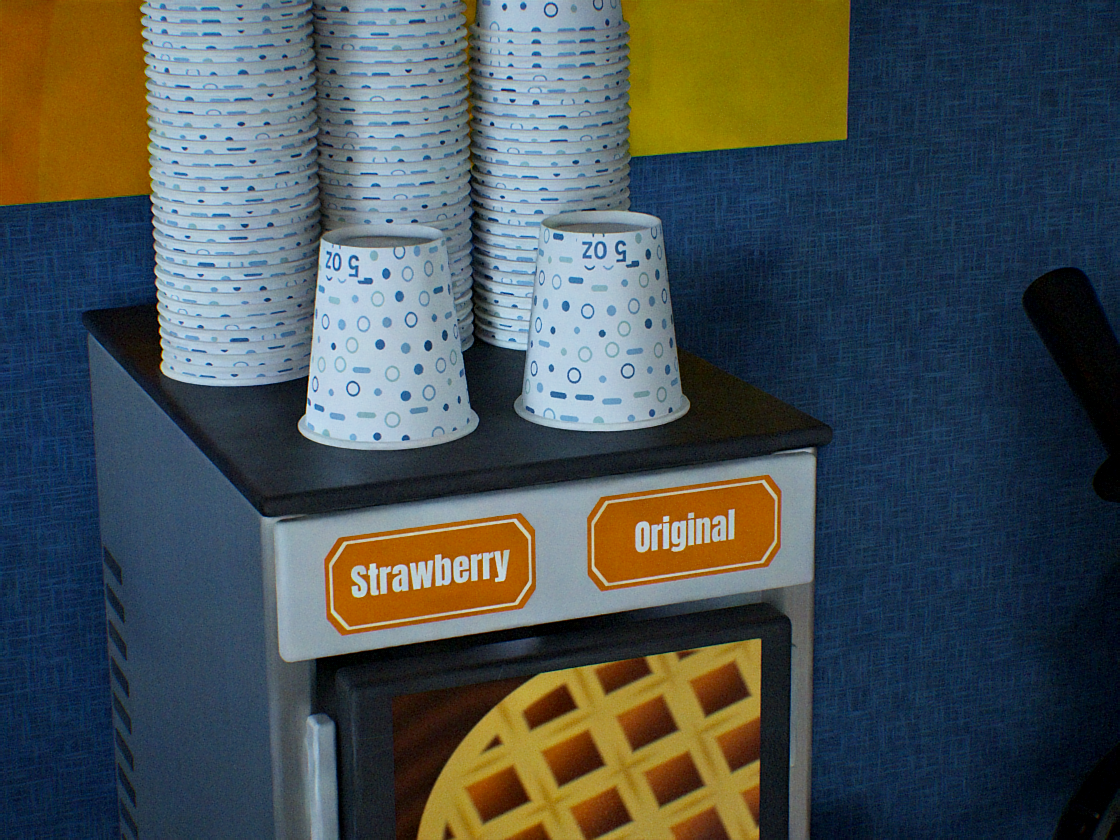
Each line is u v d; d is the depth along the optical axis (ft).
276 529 2.690
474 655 2.785
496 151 3.244
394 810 2.758
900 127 4.194
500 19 3.192
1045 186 4.337
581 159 3.220
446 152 3.205
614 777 2.856
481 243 3.303
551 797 2.830
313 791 2.778
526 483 2.779
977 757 4.601
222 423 2.954
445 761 2.764
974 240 4.309
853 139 4.165
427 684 2.733
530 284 3.268
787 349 4.220
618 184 3.273
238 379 3.124
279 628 2.726
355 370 2.828
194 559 3.045
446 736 2.757
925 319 4.312
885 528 4.391
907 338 4.307
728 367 4.184
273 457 2.810
